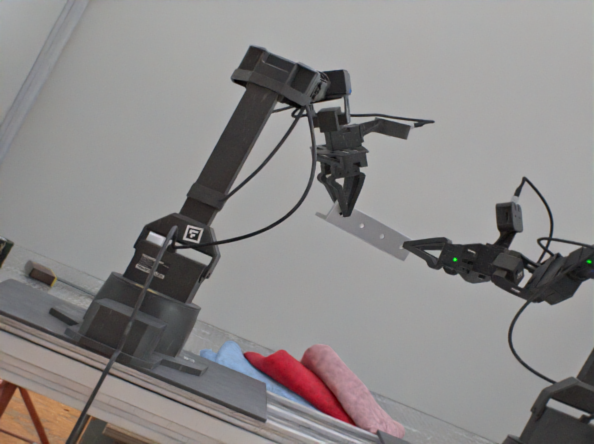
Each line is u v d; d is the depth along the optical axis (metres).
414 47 3.237
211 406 2.056
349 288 3.245
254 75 2.204
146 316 2.101
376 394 3.224
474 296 3.250
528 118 3.244
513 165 3.246
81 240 3.233
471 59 3.239
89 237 3.233
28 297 2.251
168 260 2.192
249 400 2.133
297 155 3.237
